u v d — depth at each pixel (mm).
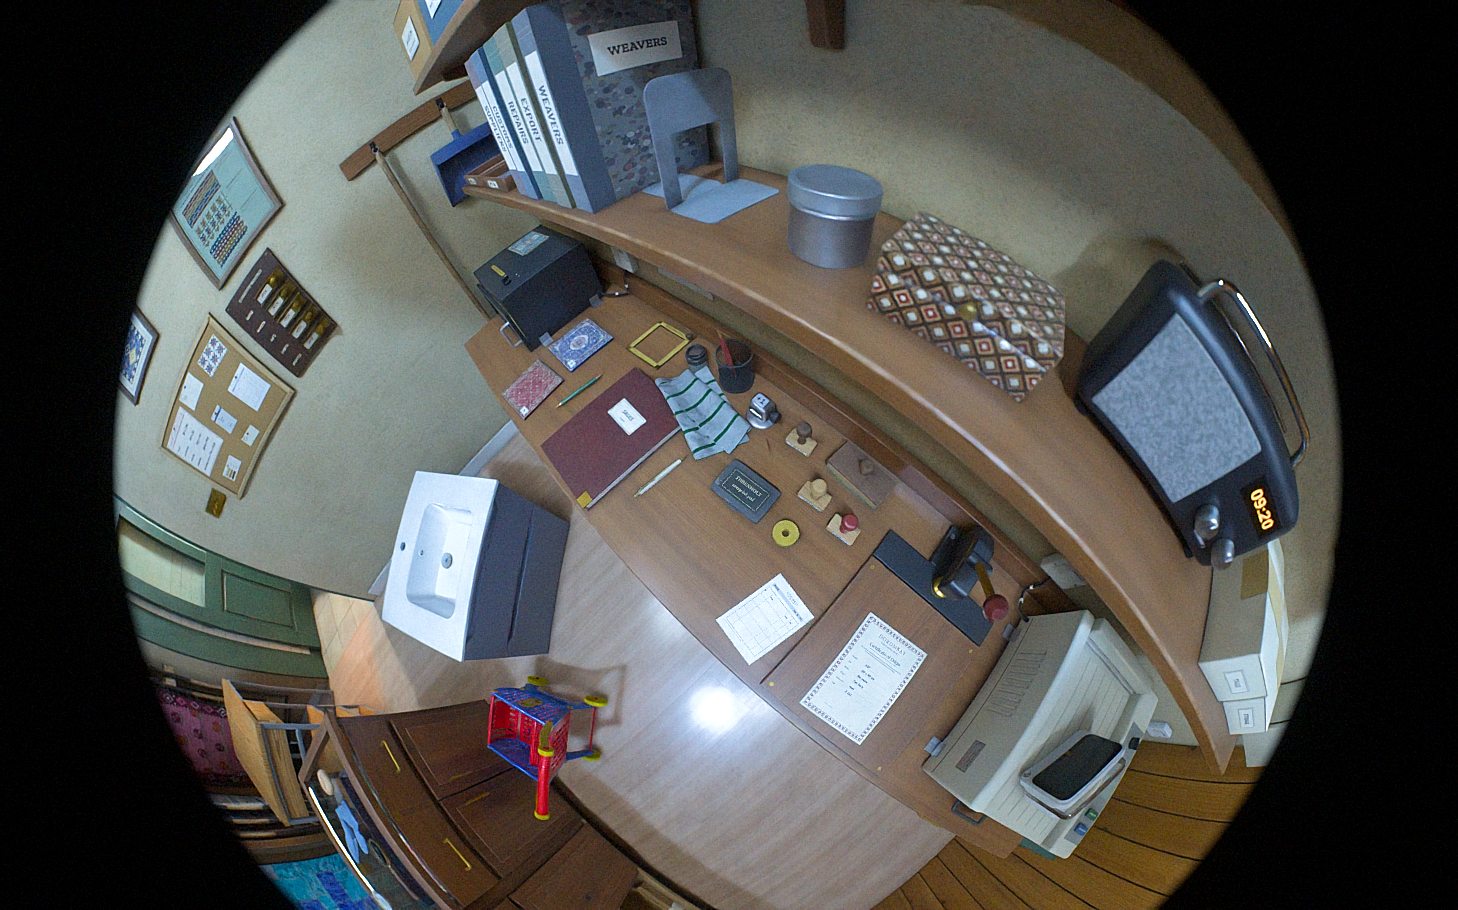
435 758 632
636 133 313
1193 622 113
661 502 719
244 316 299
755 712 1161
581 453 747
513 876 441
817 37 165
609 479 717
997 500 535
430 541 1013
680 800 1016
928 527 653
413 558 928
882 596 600
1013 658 481
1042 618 479
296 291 458
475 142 659
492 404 1517
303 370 625
